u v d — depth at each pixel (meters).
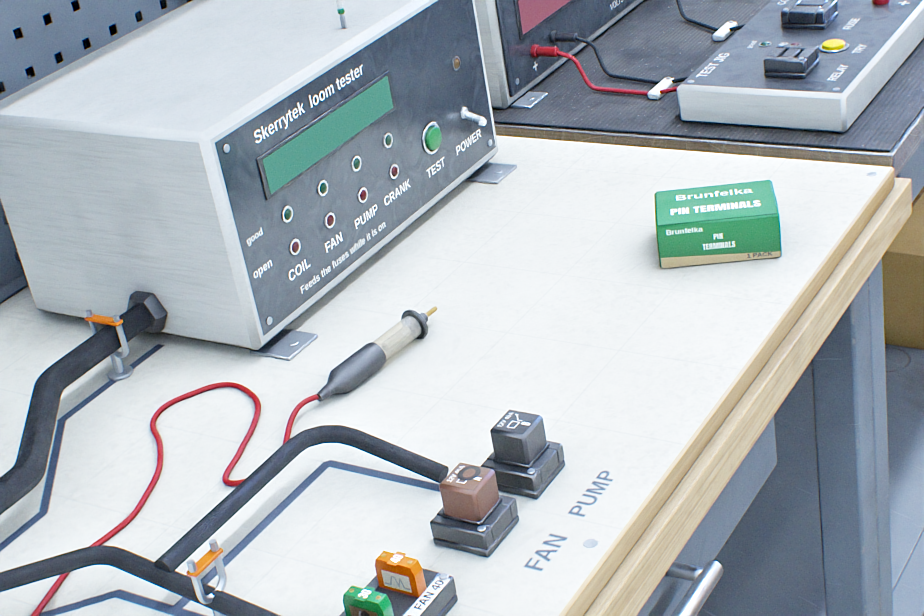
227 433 1.140
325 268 1.284
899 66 1.558
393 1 1.362
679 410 1.071
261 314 1.219
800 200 1.332
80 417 1.196
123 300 1.281
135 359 1.267
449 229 1.394
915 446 2.163
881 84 1.514
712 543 1.166
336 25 1.325
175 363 1.250
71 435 1.174
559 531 0.970
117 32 1.494
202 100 1.205
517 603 0.914
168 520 1.051
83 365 1.197
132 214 1.221
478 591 0.930
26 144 1.248
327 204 1.275
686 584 1.131
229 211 1.170
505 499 0.977
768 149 1.455
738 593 1.947
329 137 1.263
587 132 1.556
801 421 2.263
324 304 1.301
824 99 1.433
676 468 1.019
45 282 1.327
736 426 1.080
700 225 1.236
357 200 1.311
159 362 1.256
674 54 1.705
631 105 1.591
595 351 1.160
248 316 1.211
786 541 2.023
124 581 0.997
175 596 0.974
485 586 0.933
